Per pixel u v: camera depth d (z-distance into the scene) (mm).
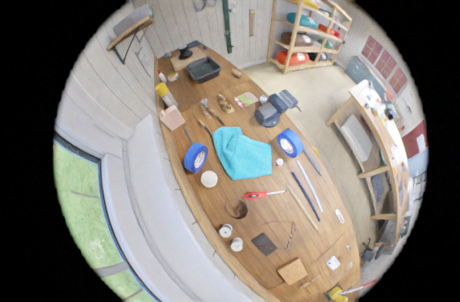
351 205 1182
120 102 221
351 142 1292
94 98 95
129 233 118
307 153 538
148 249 135
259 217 467
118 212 122
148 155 250
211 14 799
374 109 811
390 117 720
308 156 534
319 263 347
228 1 643
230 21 1023
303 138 576
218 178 526
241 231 449
